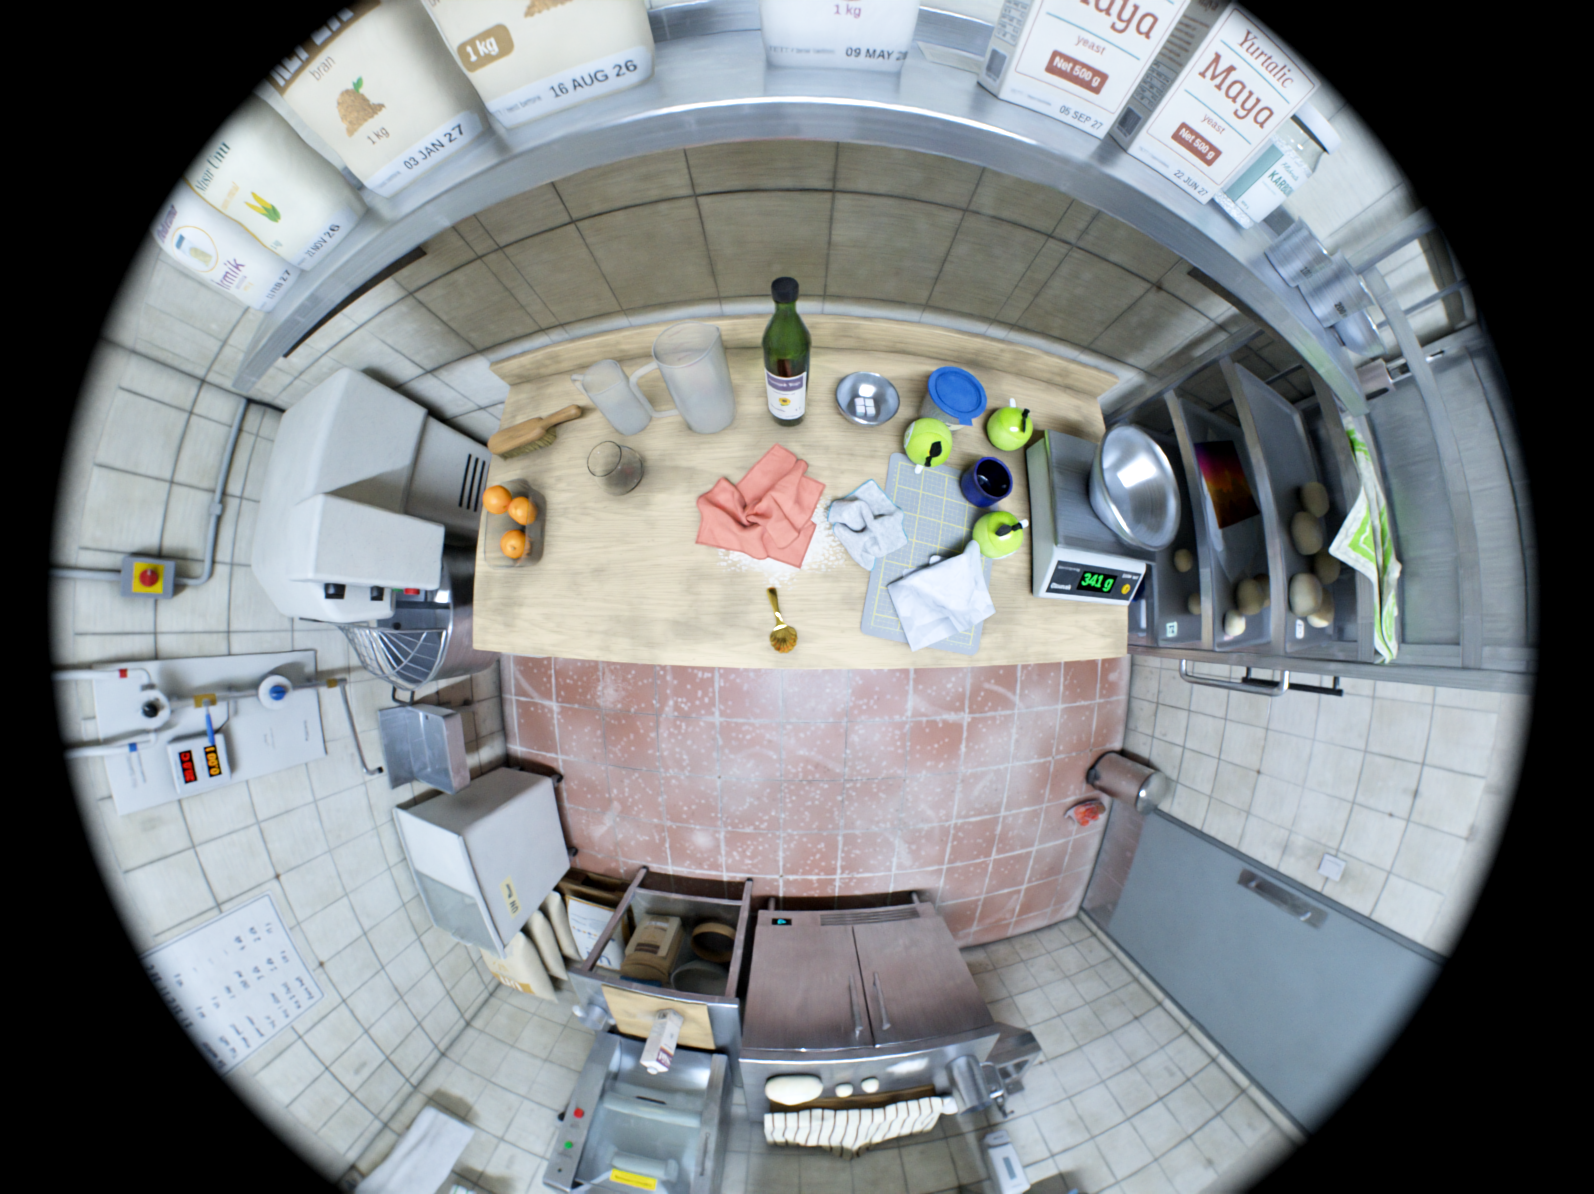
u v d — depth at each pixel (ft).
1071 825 4.643
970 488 1.760
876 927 3.684
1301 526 0.875
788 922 3.974
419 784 2.859
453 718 2.978
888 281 1.436
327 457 1.060
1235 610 1.361
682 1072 1.945
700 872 4.632
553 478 1.940
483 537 1.926
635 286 1.415
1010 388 1.967
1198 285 0.781
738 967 2.876
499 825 3.038
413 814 2.411
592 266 1.216
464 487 2.431
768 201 0.986
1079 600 1.818
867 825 4.670
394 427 1.533
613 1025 2.235
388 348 1.202
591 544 1.922
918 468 1.867
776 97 0.235
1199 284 0.773
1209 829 2.570
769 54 0.223
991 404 1.961
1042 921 4.550
